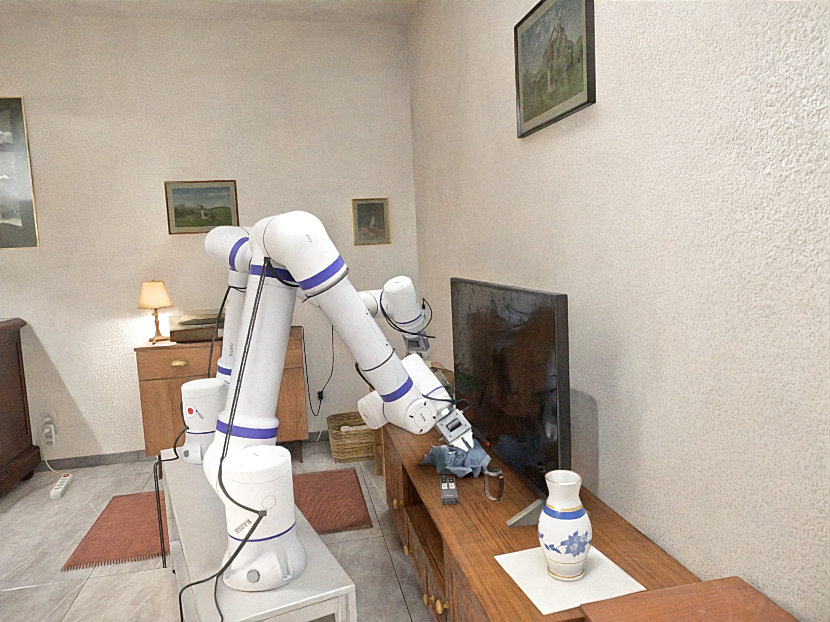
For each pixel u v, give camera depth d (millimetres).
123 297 3662
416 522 2085
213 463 1525
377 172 3907
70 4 3312
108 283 3638
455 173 2994
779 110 1026
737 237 1143
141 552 2583
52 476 3568
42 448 3511
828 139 937
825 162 946
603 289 1650
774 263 1060
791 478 1055
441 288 3434
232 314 2312
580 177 1734
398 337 4036
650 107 1384
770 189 1057
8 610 2201
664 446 1420
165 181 3651
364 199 3887
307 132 3795
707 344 1248
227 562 1334
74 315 3615
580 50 1654
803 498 1032
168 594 2259
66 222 3560
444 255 3317
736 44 1111
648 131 1398
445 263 3307
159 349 3312
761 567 1139
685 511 1358
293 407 3495
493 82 2379
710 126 1194
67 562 2527
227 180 3702
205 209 3700
